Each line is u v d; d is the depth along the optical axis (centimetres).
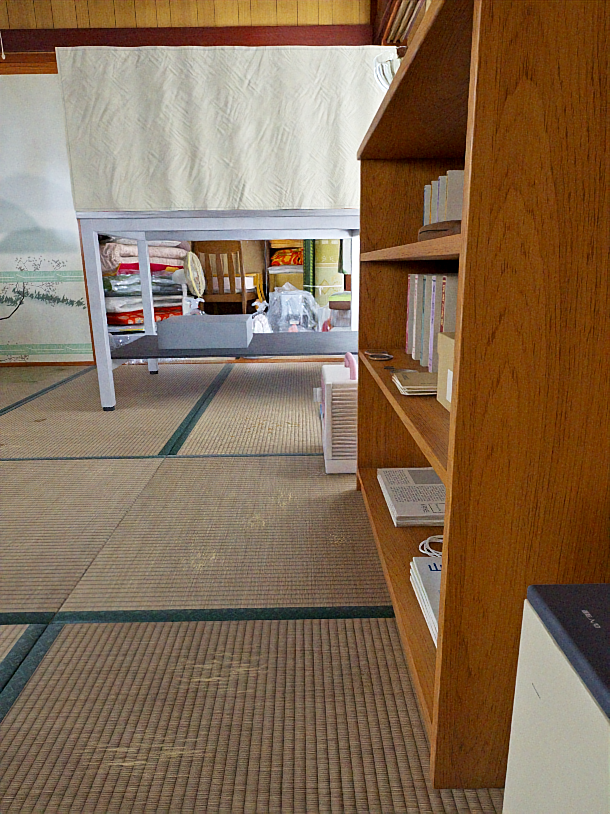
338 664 84.7
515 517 55.1
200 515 136.3
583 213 47.5
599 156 46.3
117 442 194.4
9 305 341.6
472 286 49.1
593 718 22.1
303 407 238.8
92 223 216.7
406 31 267.8
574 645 23.9
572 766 23.9
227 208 215.6
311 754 69.2
